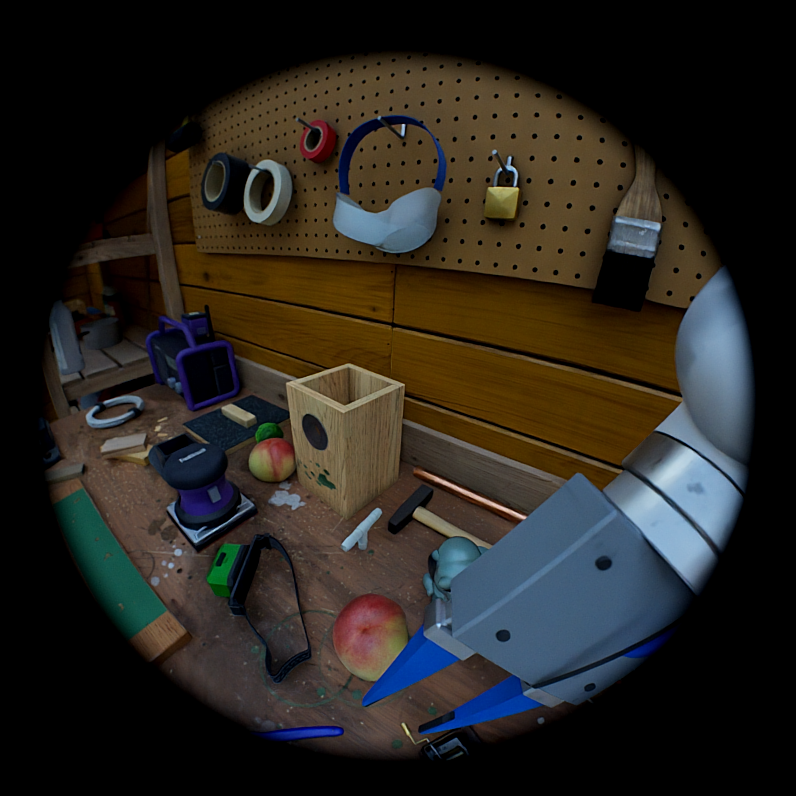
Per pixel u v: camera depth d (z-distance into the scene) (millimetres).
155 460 522
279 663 307
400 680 155
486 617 121
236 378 826
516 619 120
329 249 536
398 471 575
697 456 100
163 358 783
